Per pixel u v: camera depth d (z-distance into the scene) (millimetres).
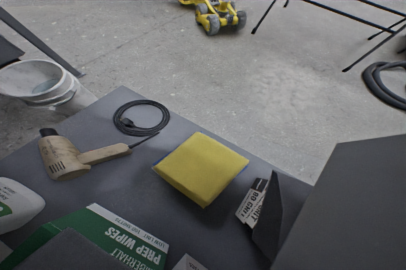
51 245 192
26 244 206
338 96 833
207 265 312
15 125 612
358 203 117
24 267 174
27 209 290
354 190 128
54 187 347
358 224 107
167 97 732
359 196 121
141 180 369
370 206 109
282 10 1154
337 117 772
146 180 370
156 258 263
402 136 131
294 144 686
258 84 819
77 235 207
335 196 137
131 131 413
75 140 395
